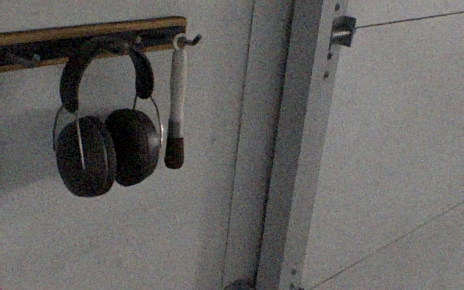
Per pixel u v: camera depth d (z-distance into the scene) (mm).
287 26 1044
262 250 1142
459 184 1672
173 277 1063
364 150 1253
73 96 714
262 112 1076
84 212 877
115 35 783
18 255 824
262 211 1178
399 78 1251
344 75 1111
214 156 1029
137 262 988
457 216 1745
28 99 756
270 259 1132
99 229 908
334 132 1153
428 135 1435
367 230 1386
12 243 811
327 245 1282
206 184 1039
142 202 950
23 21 717
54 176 821
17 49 698
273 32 1024
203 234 1079
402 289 1651
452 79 1422
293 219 1088
